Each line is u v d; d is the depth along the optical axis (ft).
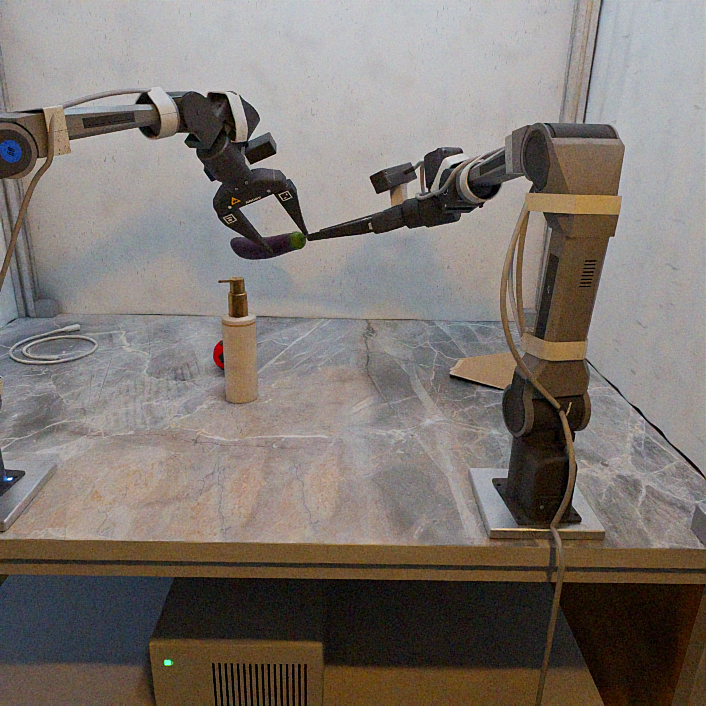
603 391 3.659
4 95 4.254
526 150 2.142
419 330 4.657
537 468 2.274
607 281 3.855
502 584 4.618
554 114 4.380
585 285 2.101
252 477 2.696
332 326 4.701
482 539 2.329
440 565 2.365
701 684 2.591
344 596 4.465
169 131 2.725
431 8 4.141
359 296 4.834
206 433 3.063
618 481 2.732
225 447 2.936
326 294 4.838
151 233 4.668
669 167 3.139
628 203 3.583
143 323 4.667
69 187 4.525
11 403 3.330
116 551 2.294
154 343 4.261
